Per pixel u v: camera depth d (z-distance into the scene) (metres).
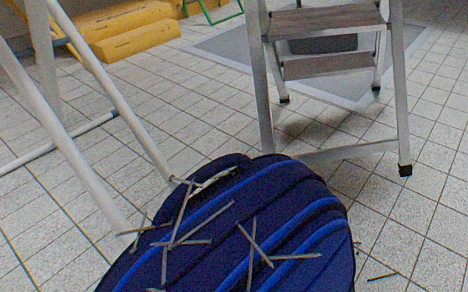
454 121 1.135
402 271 0.689
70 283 0.688
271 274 0.362
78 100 1.334
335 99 1.275
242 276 0.349
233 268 0.351
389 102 1.251
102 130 1.151
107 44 1.606
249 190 0.430
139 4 1.942
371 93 1.306
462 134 1.075
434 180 0.904
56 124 0.676
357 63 1.091
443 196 0.856
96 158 1.024
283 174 0.463
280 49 1.716
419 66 1.506
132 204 0.865
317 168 0.957
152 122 1.183
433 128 1.105
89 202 0.874
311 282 0.405
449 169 0.940
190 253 0.353
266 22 0.951
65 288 0.680
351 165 0.964
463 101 1.243
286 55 1.648
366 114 1.186
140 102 1.305
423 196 0.859
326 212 0.448
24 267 0.723
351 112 1.202
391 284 0.667
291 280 0.373
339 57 1.137
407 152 0.914
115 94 0.768
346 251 0.462
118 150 1.054
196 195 0.426
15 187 0.929
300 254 0.381
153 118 1.205
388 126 1.121
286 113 1.207
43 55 0.729
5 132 1.159
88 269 0.713
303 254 0.382
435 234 0.761
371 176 0.924
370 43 1.751
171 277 0.331
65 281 0.692
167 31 1.859
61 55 1.745
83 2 2.003
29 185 0.934
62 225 0.813
